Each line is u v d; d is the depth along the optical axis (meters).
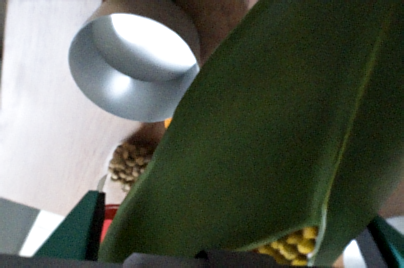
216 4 0.547
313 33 0.150
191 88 0.171
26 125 0.690
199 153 0.160
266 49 0.156
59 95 0.651
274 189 0.151
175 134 0.172
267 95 0.152
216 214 0.155
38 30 0.598
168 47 0.584
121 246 0.170
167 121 0.599
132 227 0.171
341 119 0.147
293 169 0.150
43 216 2.104
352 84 0.146
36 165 0.734
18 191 0.774
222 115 0.158
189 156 0.162
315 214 0.151
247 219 0.153
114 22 0.574
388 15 0.144
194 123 0.166
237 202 0.153
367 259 0.177
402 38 0.146
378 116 0.146
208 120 0.161
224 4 0.546
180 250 0.158
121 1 0.532
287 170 0.150
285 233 0.153
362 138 0.146
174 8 0.543
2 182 0.767
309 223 0.152
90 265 0.105
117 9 0.518
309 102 0.148
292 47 0.152
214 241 0.155
